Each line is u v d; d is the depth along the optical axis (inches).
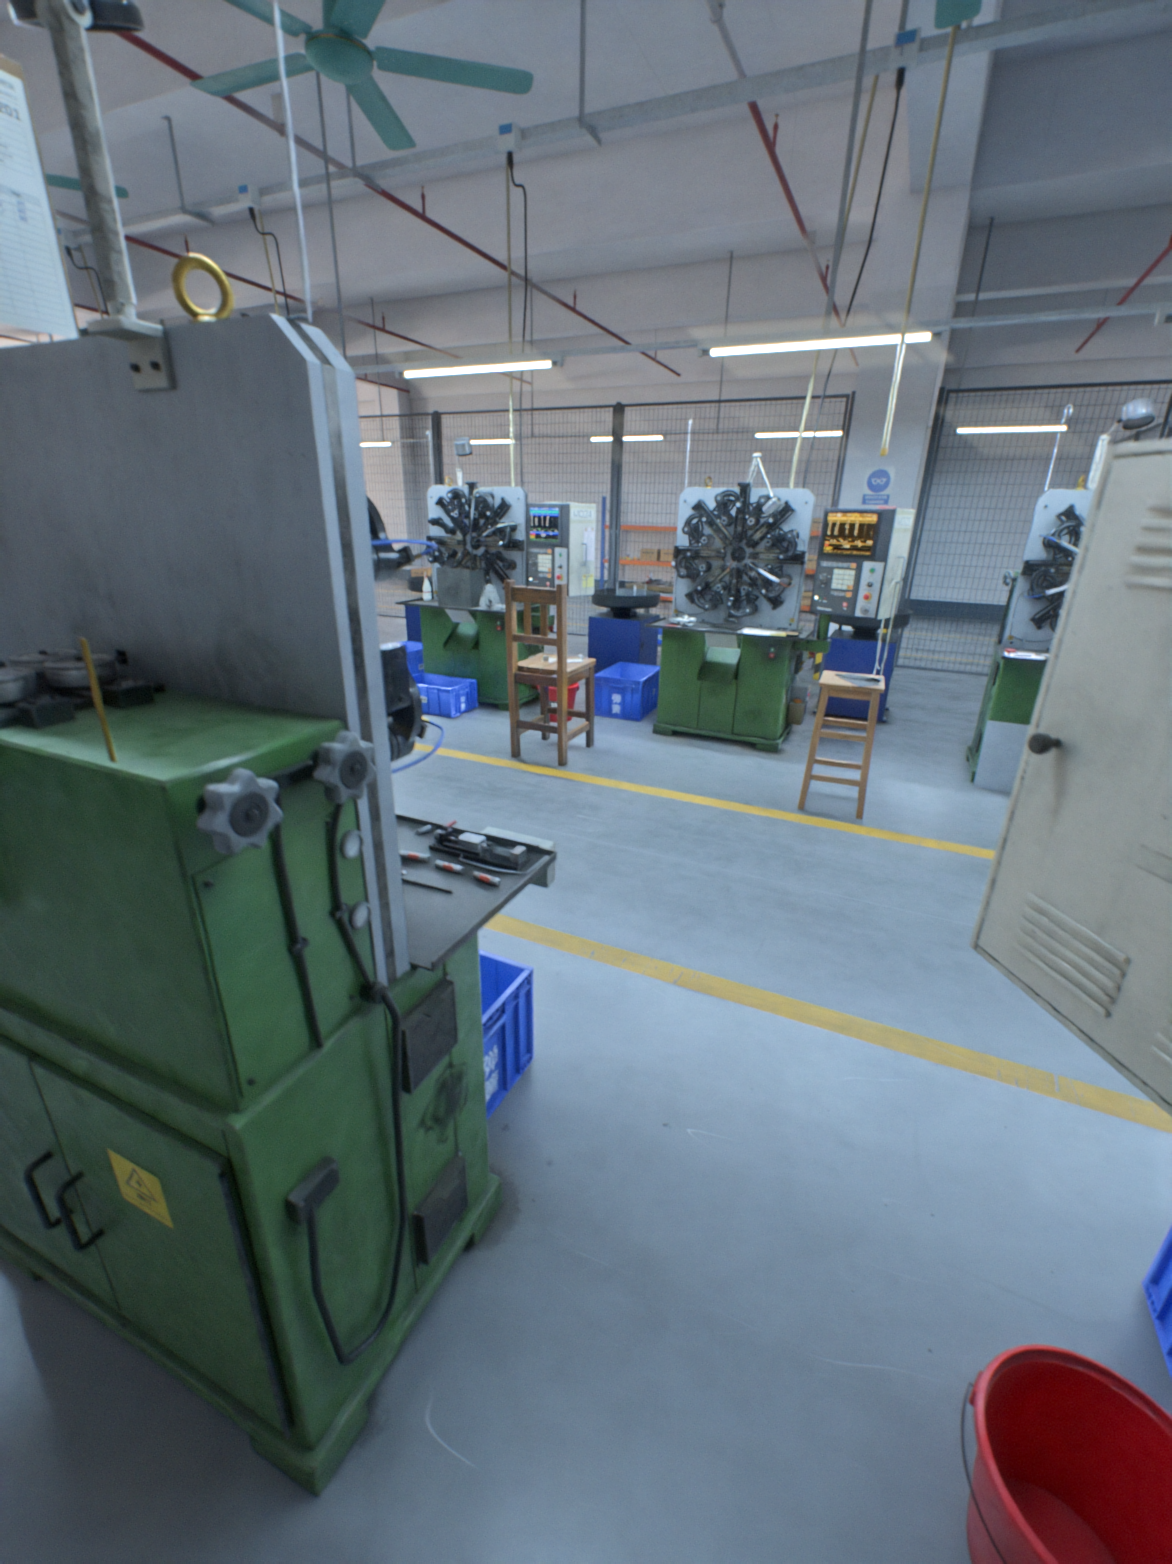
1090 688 28.19
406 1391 47.12
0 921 35.57
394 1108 41.68
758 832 132.91
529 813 138.89
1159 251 275.86
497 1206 59.27
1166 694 25.15
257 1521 40.91
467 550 203.72
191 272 328.00
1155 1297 52.71
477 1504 41.83
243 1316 37.59
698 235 239.07
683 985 88.81
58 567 39.09
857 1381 48.27
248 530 32.09
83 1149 39.51
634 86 205.44
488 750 175.33
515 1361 48.94
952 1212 60.31
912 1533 41.07
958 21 87.93
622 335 473.44
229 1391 42.76
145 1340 47.04
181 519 33.70
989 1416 40.71
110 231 28.22
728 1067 75.68
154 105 176.24
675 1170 63.57
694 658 180.58
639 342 470.34
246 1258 34.78
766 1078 74.32
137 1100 35.17
